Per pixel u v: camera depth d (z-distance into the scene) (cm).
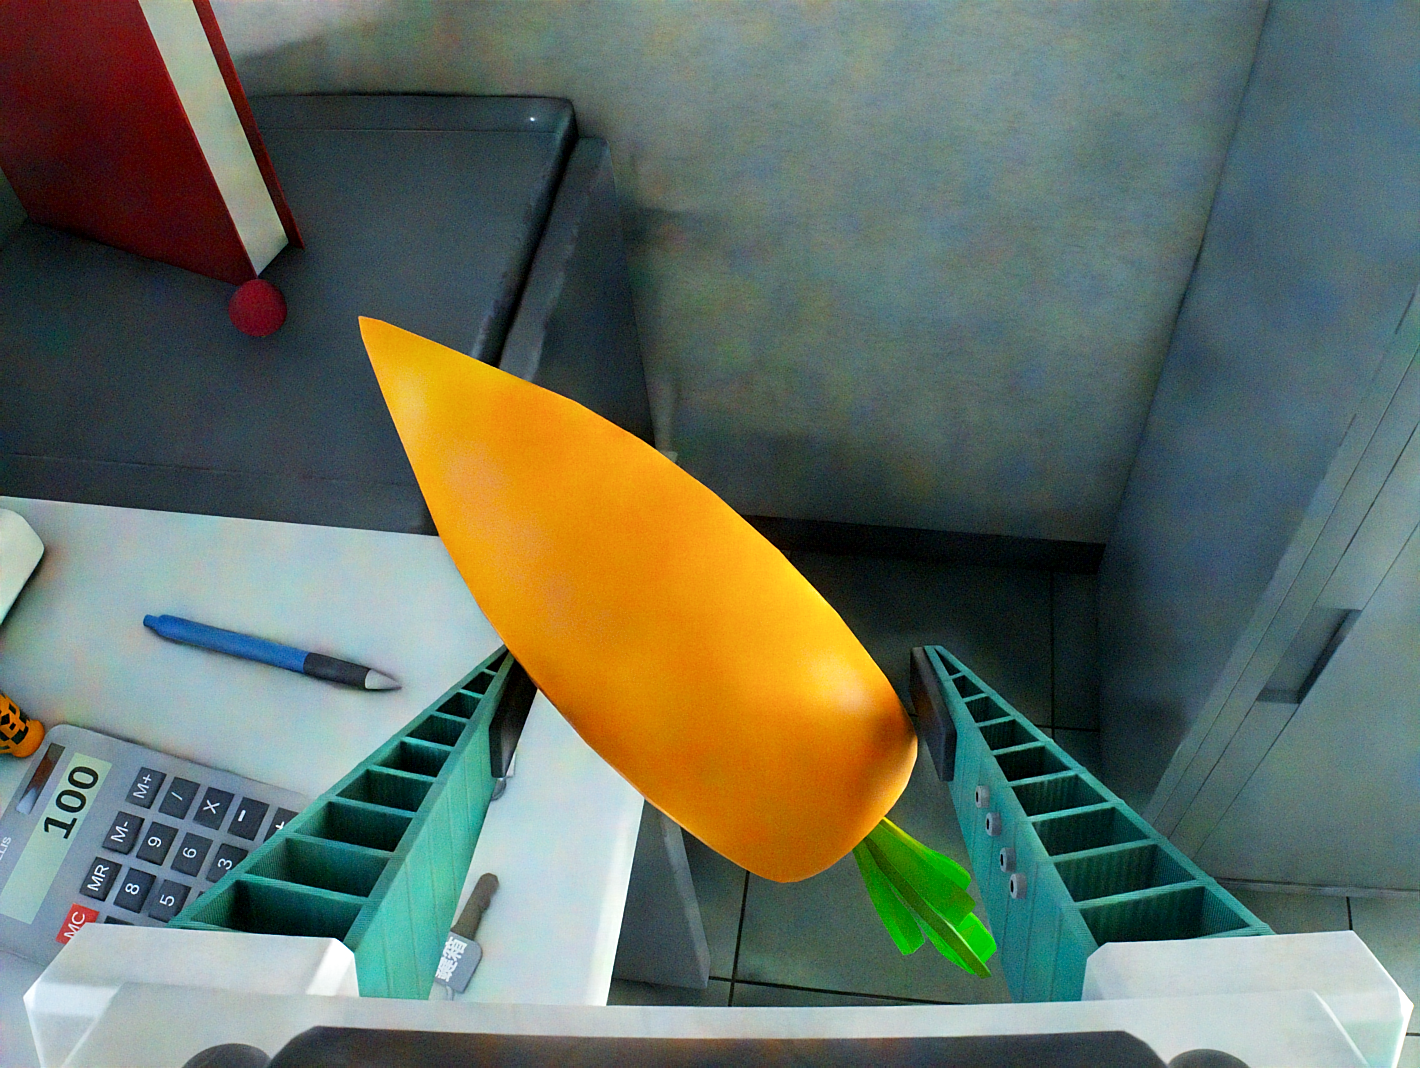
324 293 82.8
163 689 55.5
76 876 48.2
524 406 18.3
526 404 18.4
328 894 11.4
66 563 60.2
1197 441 96.3
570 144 95.2
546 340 82.9
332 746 53.4
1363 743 90.7
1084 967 10.5
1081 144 93.9
